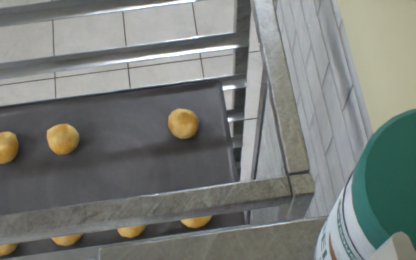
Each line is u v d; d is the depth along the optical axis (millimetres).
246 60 1106
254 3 759
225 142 1104
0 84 2558
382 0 596
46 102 1141
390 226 292
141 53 1024
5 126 1130
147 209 653
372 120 679
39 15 892
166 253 472
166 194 659
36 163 1098
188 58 2584
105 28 2657
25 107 1136
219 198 656
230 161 1087
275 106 700
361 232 317
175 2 895
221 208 658
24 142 1115
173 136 1112
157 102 1141
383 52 613
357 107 730
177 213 653
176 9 2687
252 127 2444
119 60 1020
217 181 1074
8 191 1078
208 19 2661
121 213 652
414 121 314
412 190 299
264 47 732
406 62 555
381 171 304
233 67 1143
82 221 649
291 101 701
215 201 654
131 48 1017
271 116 1458
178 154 1097
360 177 304
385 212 295
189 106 1136
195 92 1148
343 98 788
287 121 690
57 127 1080
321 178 988
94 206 656
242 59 1101
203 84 1147
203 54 2590
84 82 2550
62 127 1076
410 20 533
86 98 1138
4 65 1012
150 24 2659
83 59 1023
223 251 471
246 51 1078
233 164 1080
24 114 1139
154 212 651
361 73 696
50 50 2619
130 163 1093
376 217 294
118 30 2651
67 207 656
